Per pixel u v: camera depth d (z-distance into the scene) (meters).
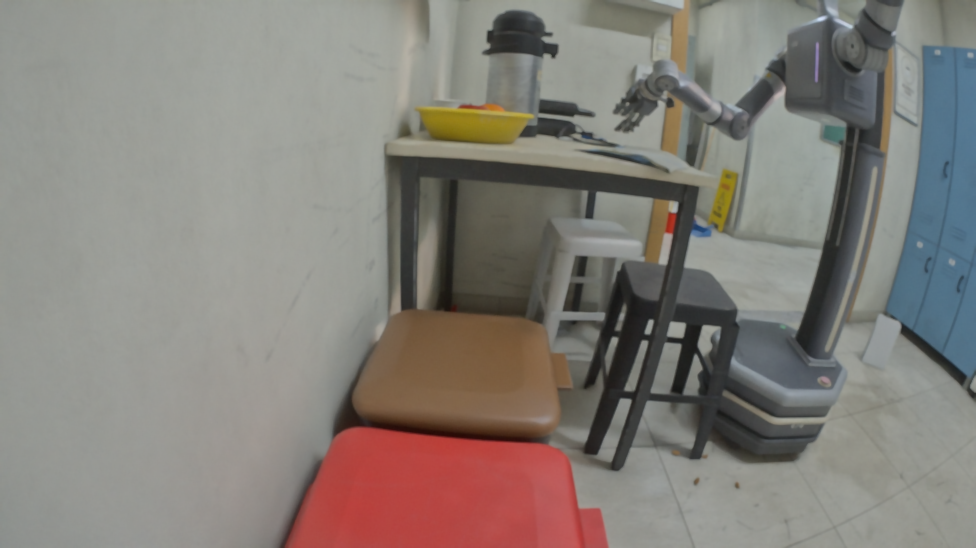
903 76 1.372
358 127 0.540
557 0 1.399
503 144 0.779
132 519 0.122
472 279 1.757
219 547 0.203
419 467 0.373
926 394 1.089
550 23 1.430
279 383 0.351
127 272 0.153
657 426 1.143
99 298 0.130
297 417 0.389
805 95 0.836
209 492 0.210
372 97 0.582
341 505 0.310
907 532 0.505
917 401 1.062
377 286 0.729
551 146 0.844
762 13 2.799
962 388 1.037
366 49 0.515
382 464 0.369
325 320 0.479
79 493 0.087
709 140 3.988
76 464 0.092
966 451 0.652
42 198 0.087
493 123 0.730
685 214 0.752
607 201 1.654
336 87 0.437
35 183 0.081
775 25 2.826
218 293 0.251
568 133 1.212
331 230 0.484
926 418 0.939
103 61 0.109
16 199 0.070
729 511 0.798
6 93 0.051
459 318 0.680
